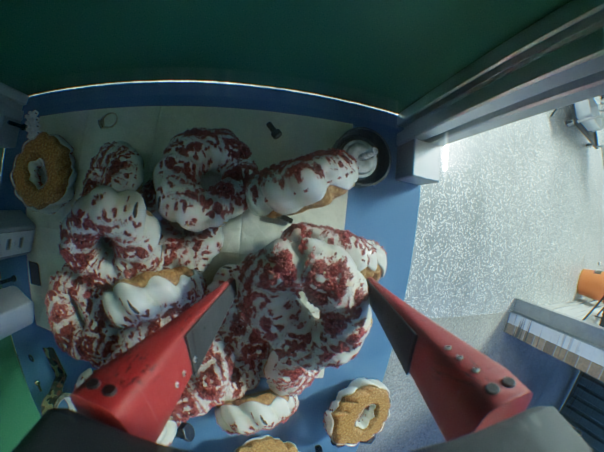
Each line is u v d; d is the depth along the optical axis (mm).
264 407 169
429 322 84
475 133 167
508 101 106
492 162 1105
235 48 161
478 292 1135
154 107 211
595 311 1037
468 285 1119
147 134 212
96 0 80
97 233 129
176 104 215
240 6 113
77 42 116
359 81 195
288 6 113
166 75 199
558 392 1588
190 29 133
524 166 1155
